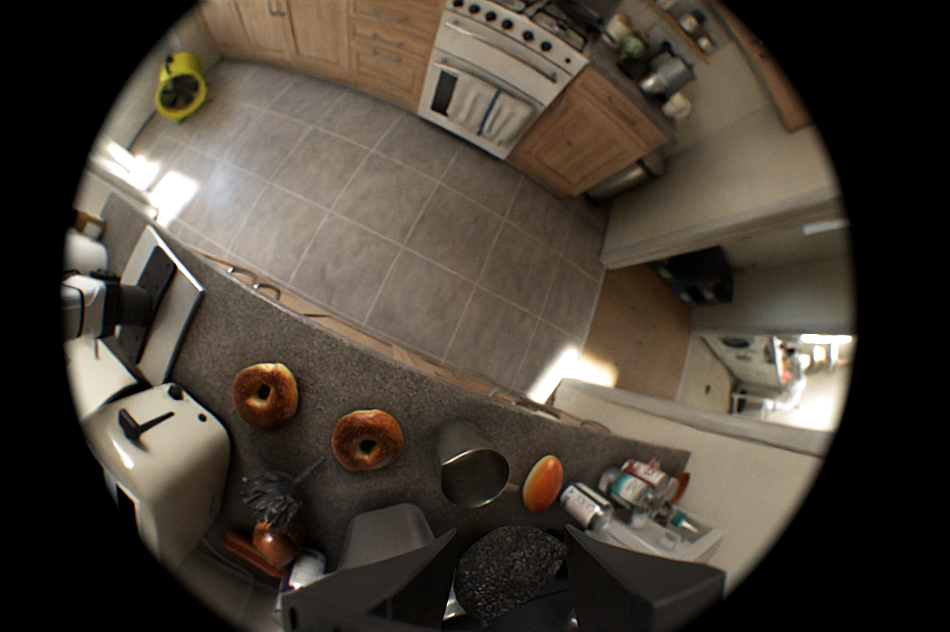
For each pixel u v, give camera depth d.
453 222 1.341
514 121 0.985
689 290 2.015
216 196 0.956
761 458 0.327
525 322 1.421
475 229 1.374
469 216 1.370
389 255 1.233
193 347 0.247
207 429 0.208
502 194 1.442
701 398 2.110
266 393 0.281
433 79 0.948
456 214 1.349
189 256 0.252
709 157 0.880
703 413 0.606
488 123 1.041
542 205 1.521
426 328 1.261
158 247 0.214
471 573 0.063
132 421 0.098
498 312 1.377
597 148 1.011
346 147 1.195
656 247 1.175
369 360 0.329
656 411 0.800
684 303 2.002
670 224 1.104
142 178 0.734
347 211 1.184
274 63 1.015
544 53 0.649
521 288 1.428
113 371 0.153
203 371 0.250
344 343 0.321
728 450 0.452
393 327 1.216
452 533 0.082
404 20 0.657
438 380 0.358
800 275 0.920
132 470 0.074
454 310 1.308
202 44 0.628
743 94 0.509
